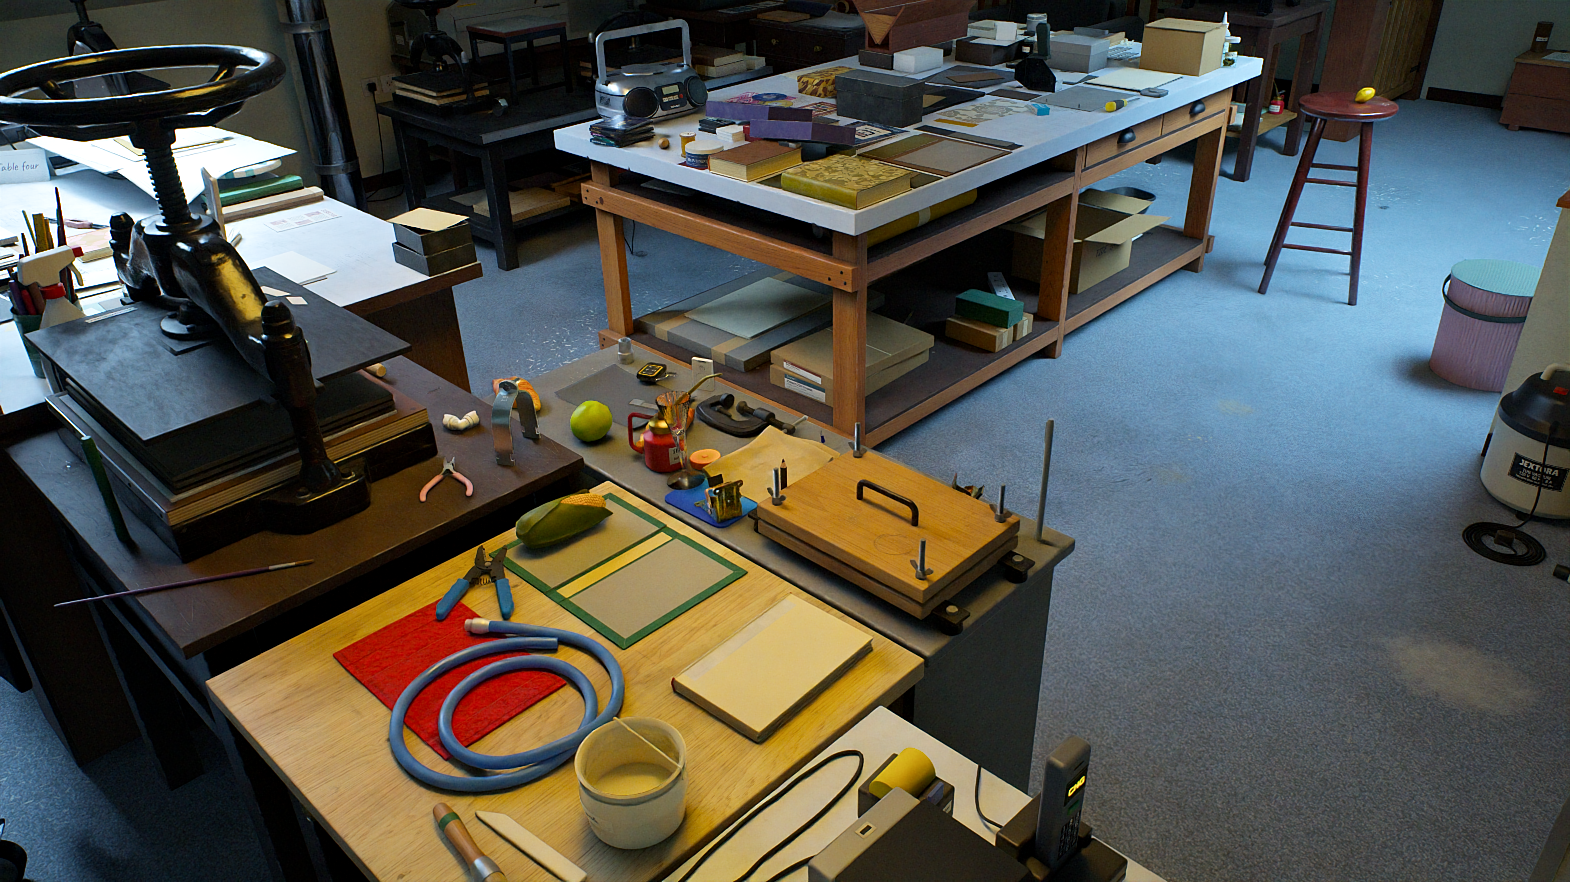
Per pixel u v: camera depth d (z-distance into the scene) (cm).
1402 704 240.2
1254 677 248.5
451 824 118.7
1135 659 254.4
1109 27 597.1
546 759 127.0
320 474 165.7
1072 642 259.9
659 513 172.6
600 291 450.0
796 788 124.5
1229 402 358.3
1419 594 272.3
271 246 262.9
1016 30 418.4
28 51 449.5
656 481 180.7
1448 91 676.7
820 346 345.7
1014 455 332.9
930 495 162.5
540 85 511.7
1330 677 247.9
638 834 115.7
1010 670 168.0
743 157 301.1
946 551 150.5
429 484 176.0
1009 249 441.4
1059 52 404.3
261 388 163.2
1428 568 281.2
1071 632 263.0
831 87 378.1
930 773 118.3
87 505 174.5
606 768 123.6
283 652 146.3
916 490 163.8
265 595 153.6
